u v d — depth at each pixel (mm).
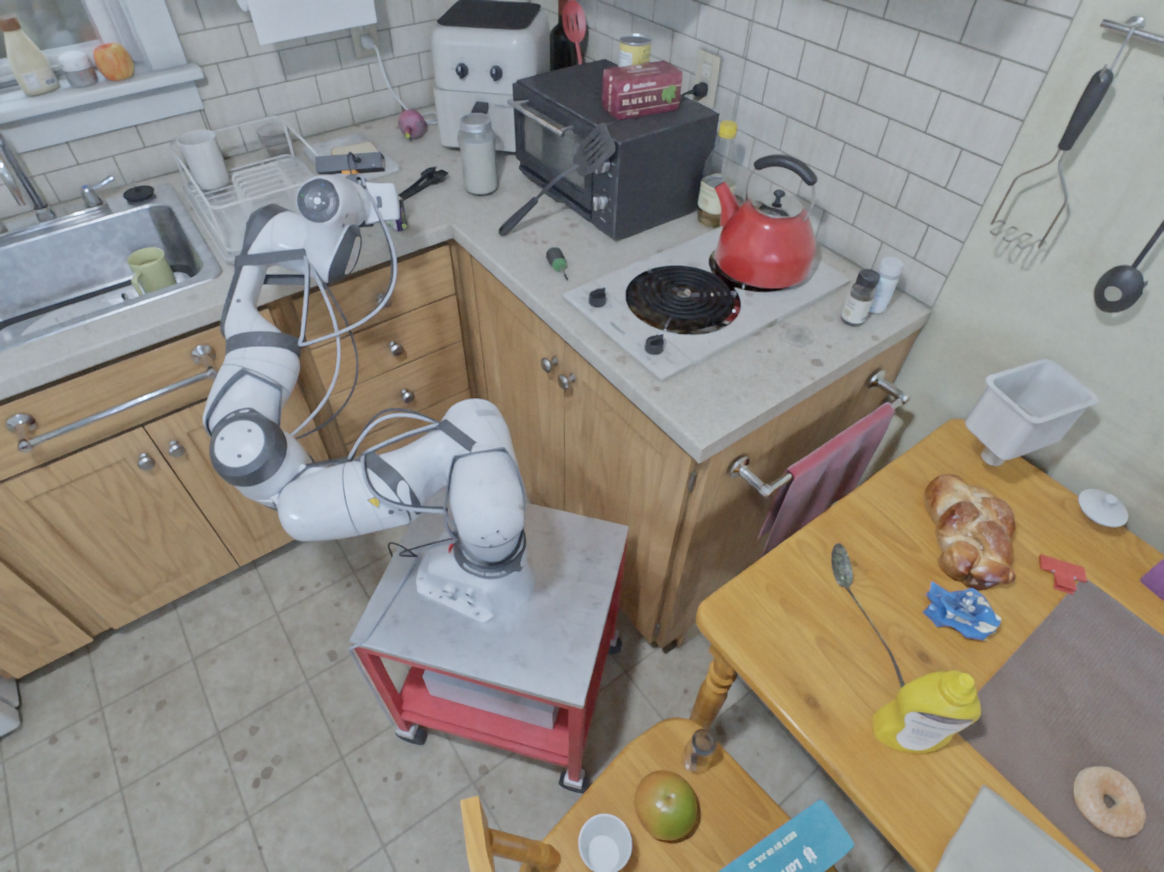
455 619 1189
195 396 1390
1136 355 1040
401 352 1618
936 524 1100
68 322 1228
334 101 1781
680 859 1042
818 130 1341
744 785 1118
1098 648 986
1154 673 959
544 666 1133
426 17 1787
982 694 936
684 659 1732
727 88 1483
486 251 1416
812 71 1293
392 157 1715
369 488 912
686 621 1629
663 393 1126
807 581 1064
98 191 1575
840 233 1405
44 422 1230
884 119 1216
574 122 1356
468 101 1611
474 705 1413
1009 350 1212
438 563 1180
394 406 1758
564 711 1422
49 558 1410
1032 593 1052
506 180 1636
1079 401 1051
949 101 1108
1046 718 913
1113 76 868
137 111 1514
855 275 1379
